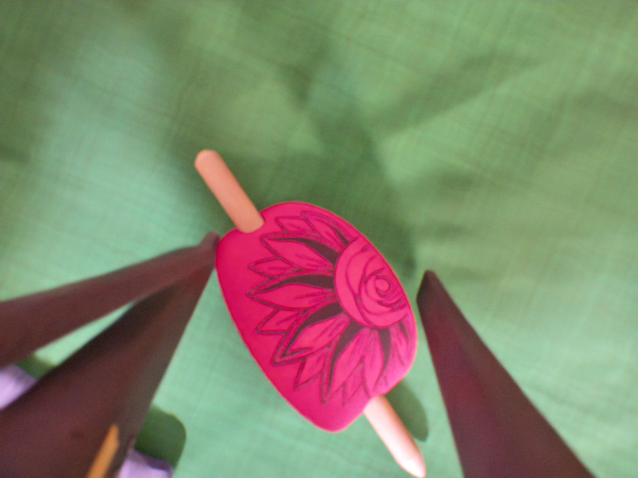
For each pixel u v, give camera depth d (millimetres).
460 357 105
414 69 149
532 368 154
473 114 150
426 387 154
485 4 149
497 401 88
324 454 156
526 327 153
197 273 117
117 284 77
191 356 153
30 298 70
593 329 153
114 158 151
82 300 72
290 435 155
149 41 150
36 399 67
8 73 150
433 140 151
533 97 150
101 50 150
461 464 95
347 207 152
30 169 152
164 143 151
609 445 155
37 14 150
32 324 66
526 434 81
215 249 137
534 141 151
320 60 149
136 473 142
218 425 155
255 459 156
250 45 150
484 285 152
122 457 79
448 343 113
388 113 151
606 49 149
